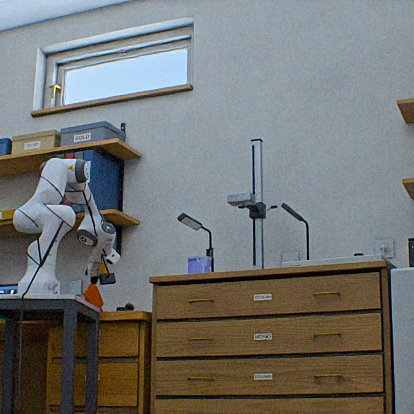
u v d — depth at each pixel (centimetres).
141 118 419.9
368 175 364.4
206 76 410.5
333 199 368.3
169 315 314.1
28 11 452.8
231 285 307.0
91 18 449.8
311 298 293.4
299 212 373.3
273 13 404.1
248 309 302.0
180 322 314.0
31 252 305.0
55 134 409.8
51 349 331.9
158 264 395.6
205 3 421.7
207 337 305.7
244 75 402.0
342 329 286.1
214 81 408.0
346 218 363.7
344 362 282.9
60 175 321.3
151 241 400.2
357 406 277.3
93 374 310.9
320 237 366.4
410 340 273.9
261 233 363.6
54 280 303.5
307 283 295.4
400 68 370.3
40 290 292.8
